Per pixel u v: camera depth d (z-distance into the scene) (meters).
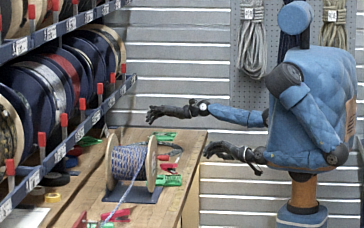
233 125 3.753
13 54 1.988
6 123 2.110
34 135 2.478
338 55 2.785
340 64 2.721
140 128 3.785
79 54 2.988
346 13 3.525
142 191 2.836
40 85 2.442
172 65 3.724
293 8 2.748
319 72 2.679
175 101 3.763
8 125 2.113
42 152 2.271
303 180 2.908
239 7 3.586
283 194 3.800
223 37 3.659
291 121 2.735
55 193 2.769
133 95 3.786
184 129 3.795
